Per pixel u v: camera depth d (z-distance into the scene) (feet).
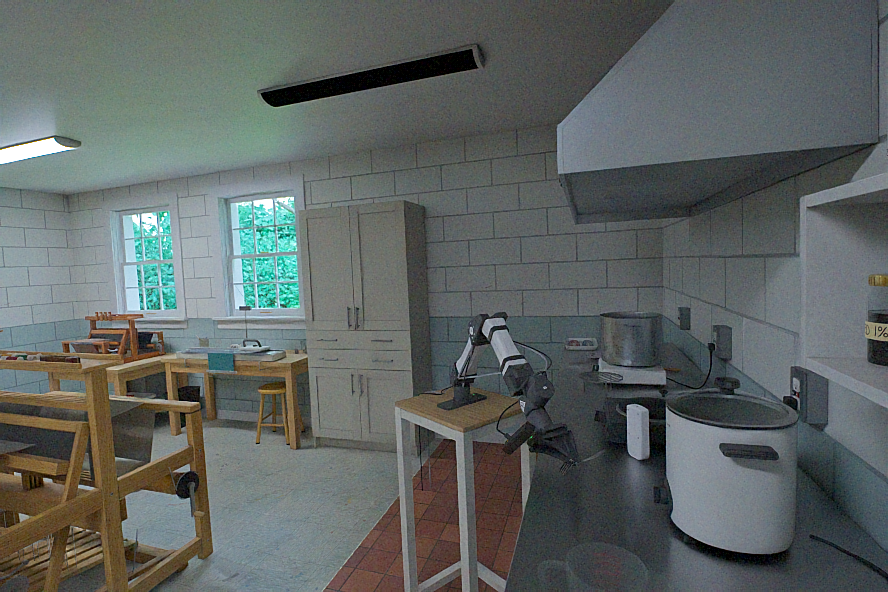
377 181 12.264
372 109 9.141
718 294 5.884
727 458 2.490
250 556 7.390
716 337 5.459
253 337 14.011
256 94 8.076
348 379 11.388
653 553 2.608
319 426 11.750
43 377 15.448
